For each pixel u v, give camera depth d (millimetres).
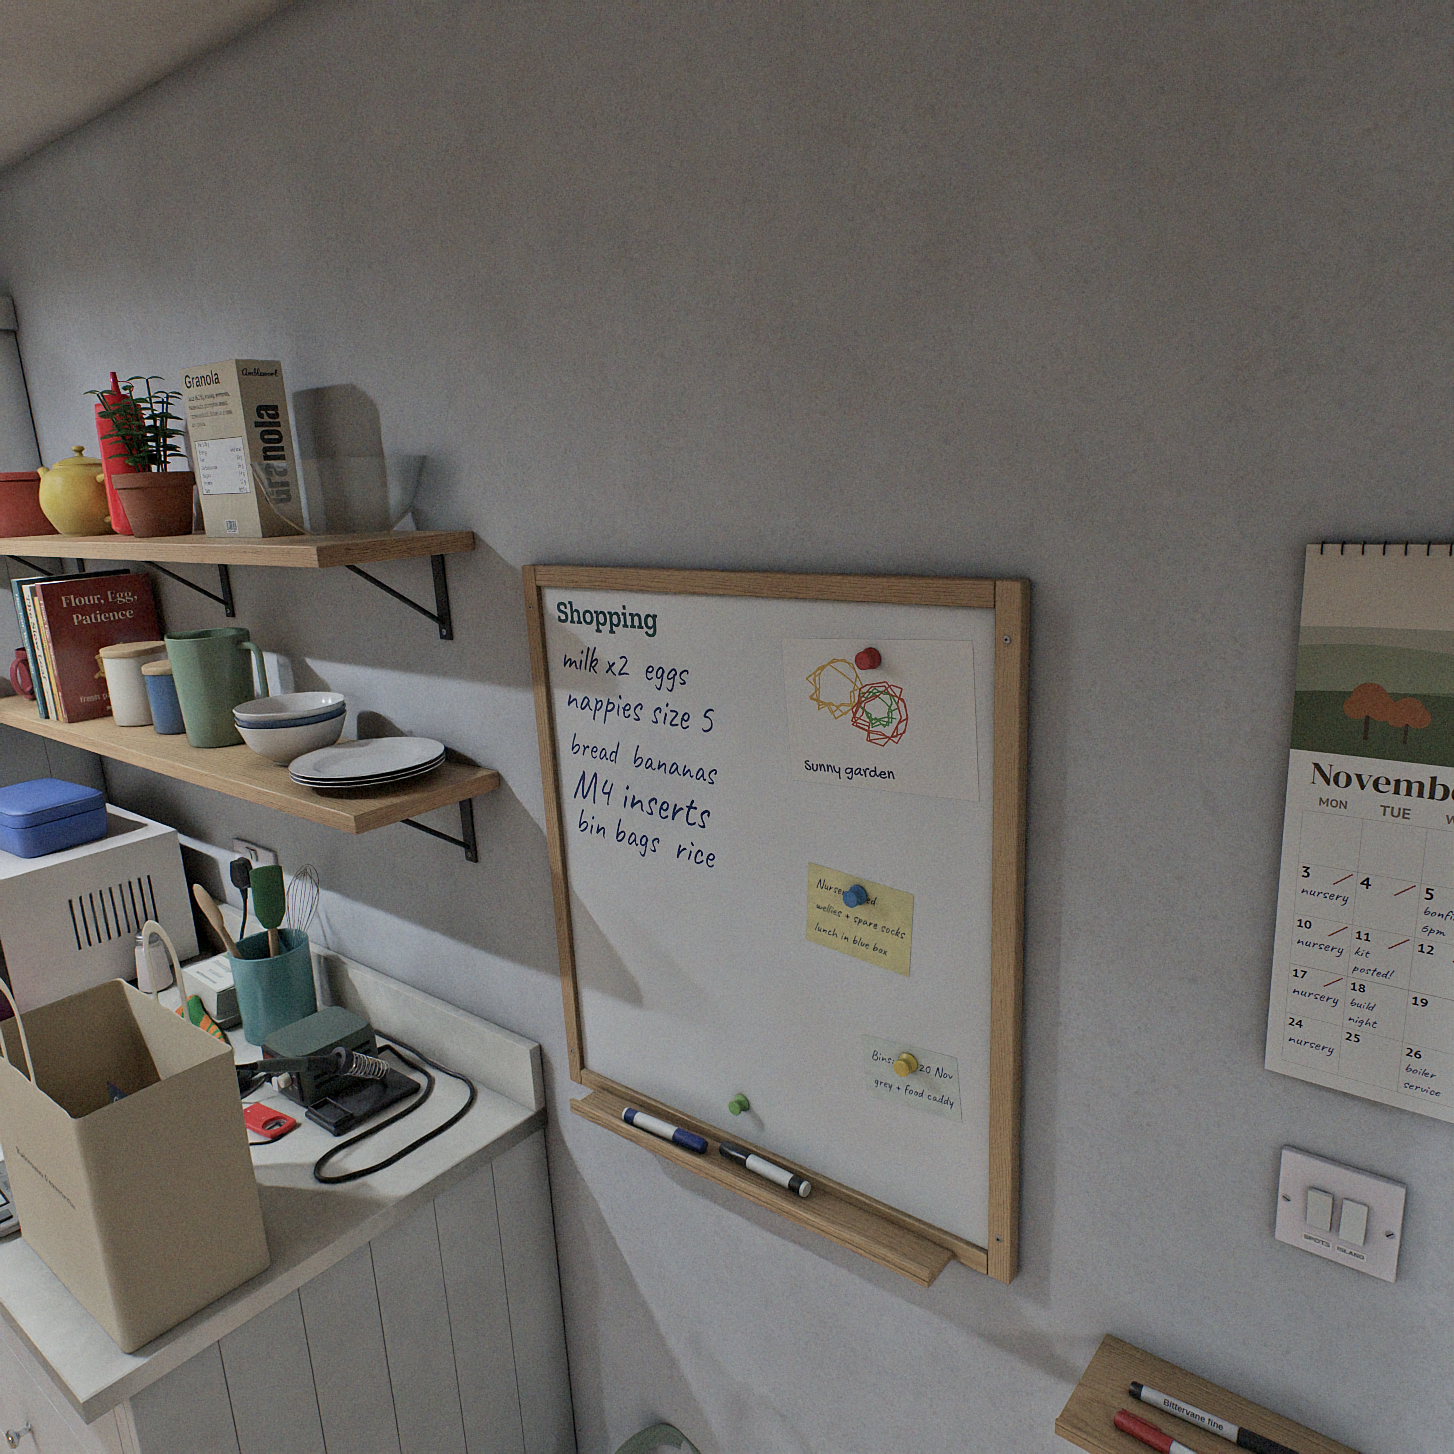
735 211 1022
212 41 1474
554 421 1238
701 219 1049
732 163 1013
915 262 919
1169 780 879
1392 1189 830
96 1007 1368
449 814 1550
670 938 1288
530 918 1481
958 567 956
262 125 1470
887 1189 1156
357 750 1500
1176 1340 988
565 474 1246
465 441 1346
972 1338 1143
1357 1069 825
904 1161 1132
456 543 1356
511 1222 1541
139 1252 1142
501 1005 1574
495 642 1396
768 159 987
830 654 1049
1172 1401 943
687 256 1069
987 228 874
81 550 1627
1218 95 752
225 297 1626
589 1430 1678
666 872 1267
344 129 1362
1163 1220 970
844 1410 1295
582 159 1127
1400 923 784
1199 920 889
